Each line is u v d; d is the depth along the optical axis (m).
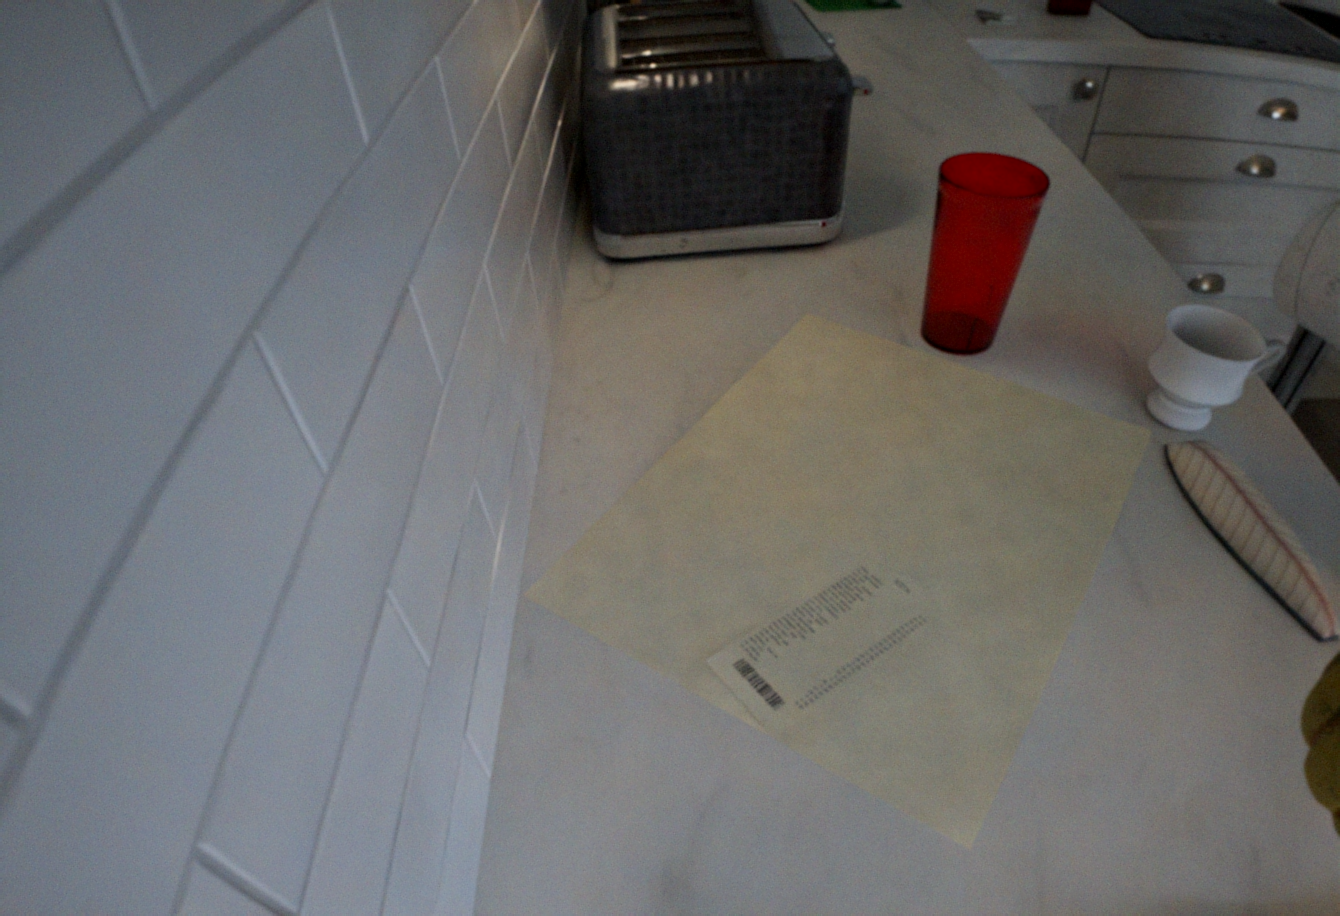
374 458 0.303
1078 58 1.337
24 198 0.130
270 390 0.226
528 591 0.542
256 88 0.213
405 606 0.330
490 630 0.461
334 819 0.256
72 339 0.146
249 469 0.214
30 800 0.131
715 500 0.590
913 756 0.451
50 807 0.136
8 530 0.130
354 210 0.286
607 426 0.653
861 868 0.412
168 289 0.177
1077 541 0.549
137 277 0.166
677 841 0.426
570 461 0.627
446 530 0.388
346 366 0.279
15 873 0.126
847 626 0.511
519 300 0.575
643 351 0.719
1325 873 0.390
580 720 0.476
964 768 0.445
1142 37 1.353
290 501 0.237
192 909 0.177
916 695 0.477
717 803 0.439
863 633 0.507
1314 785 0.262
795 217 0.793
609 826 0.433
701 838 0.426
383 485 0.311
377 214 0.309
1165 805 0.423
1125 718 0.460
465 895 0.392
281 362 0.233
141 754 0.164
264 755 0.216
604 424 0.655
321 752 0.250
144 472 0.169
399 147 0.333
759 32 0.753
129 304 0.163
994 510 0.572
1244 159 1.483
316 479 0.254
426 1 0.364
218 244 0.198
